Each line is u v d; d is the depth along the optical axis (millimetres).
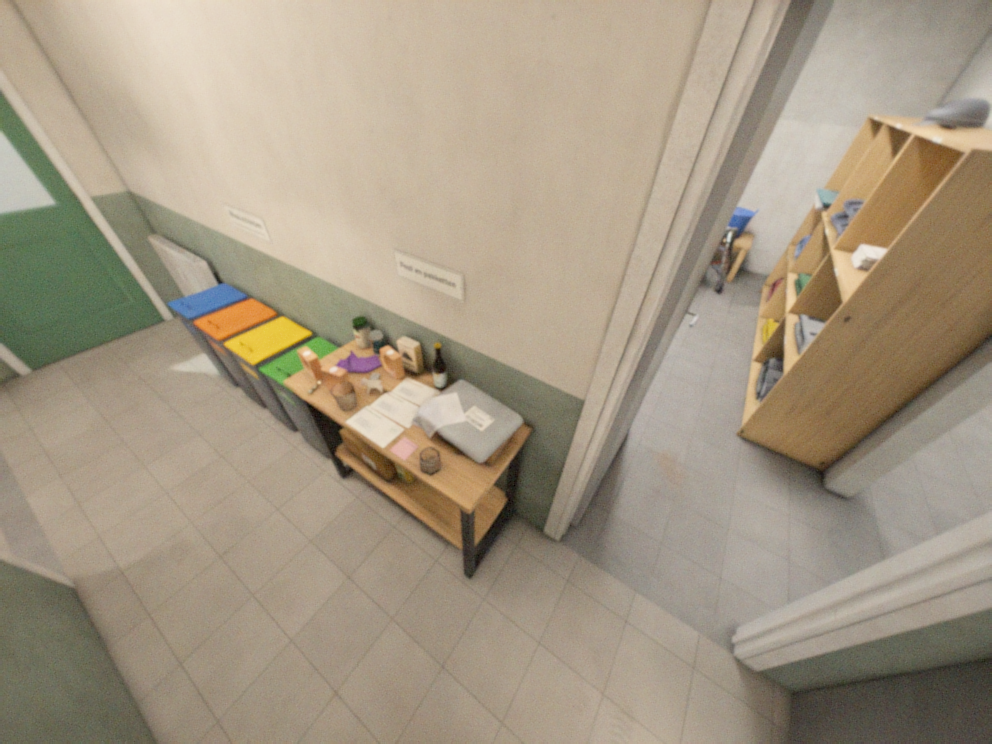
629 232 792
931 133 1684
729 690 1411
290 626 1503
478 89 805
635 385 1160
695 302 3879
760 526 1945
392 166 1073
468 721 1310
